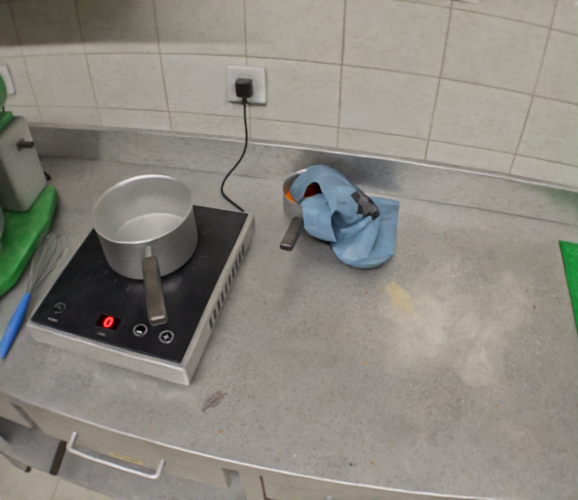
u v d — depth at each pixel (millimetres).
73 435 802
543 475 660
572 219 1063
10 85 1119
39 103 1165
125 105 1127
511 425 728
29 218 1015
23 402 753
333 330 869
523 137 976
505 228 1062
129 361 763
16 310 851
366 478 676
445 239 1035
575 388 768
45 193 1078
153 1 924
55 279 865
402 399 771
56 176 1195
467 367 811
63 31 1003
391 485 667
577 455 677
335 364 819
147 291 685
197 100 1083
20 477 1462
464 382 790
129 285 850
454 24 845
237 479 1335
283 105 1052
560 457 679
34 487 1442
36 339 815
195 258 898
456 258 995
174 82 1059
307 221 957
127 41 1001
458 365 814
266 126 1099
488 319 883
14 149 937
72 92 1124
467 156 1043
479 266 979
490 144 1008
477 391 776
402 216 1085
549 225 1072
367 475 680
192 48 991
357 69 957
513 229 1060
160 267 841
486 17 818
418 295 926
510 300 915
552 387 773
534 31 811
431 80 939
